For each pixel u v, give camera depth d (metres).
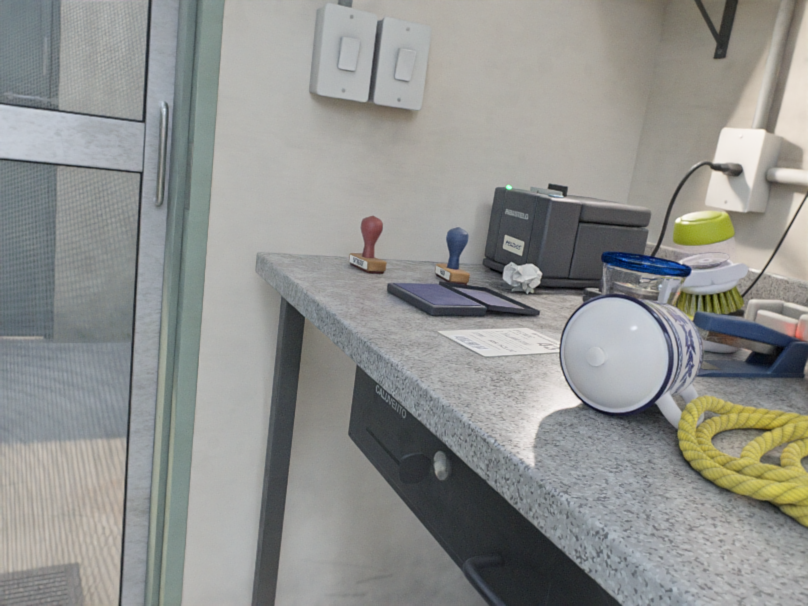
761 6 1.044
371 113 1.030
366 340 0.618
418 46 0.987
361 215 1.065
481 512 0.506
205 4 0.894
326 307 0.714
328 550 1.198
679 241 0.742
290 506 1.143
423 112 1.065
